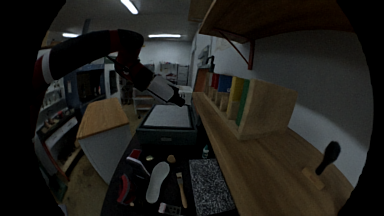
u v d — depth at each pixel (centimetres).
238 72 49.6
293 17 9.7
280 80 24.5
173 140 66.1
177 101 44.0
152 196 31.8
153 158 55.1
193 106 91.8
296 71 18.2
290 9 7.9
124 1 65.8
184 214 26.9
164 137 63.9
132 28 192.9
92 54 12.3
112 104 118.9
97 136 59.6
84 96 113.7
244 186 7.8
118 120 83.4
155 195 32.7
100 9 54.1
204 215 26.6
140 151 56.5
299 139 15.5
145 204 26.2
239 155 12.3
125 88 324.6
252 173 9.4
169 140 65.5
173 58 398.1
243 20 20.7
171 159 56.1
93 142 56.2
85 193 37.0
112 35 14.8
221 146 14.0
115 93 219.4
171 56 393.1
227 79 27.3
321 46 8.4
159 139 64.0
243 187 7.7
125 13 108.0
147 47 355.0
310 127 14.4
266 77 30.6
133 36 20.5
